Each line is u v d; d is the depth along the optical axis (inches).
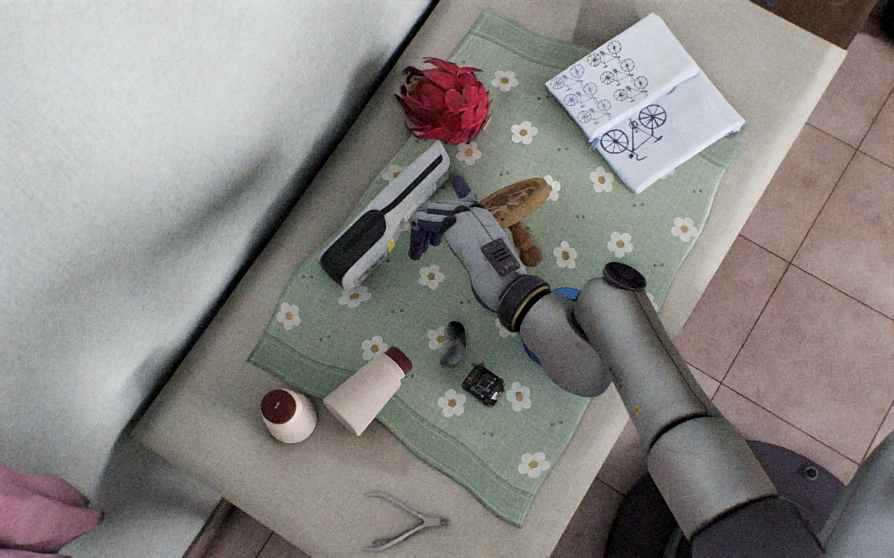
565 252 49.73
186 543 71.48
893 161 84.81
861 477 47.50
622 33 52.08
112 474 49.97
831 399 79.49
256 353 48.34
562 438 47.26
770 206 83.77
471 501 46.57
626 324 35.31
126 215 36.26
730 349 80.54
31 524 37.02
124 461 50.47
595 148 51.22
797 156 84.95
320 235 50.05
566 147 51.23
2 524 34.34
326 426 47.48
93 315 38.34
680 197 50.50
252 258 50.75
